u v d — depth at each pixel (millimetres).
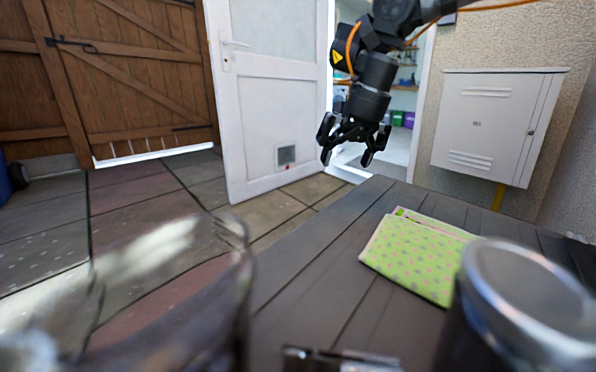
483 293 115
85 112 1629
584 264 269
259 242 1005
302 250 300
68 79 1545
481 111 868
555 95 722
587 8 779
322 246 310
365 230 349
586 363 91
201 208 1249
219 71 1063
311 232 338
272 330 201
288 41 1351
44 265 830
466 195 1178
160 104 1993
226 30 1048
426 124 1243
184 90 2127
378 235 332
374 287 253
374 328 210
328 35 1651
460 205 441
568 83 847
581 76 821
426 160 1286
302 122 1577
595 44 784
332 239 325
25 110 1427
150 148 1997
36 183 1438
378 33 285
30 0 1340
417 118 1259
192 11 2053
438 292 236
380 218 383
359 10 4215
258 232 1072
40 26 1387
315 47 1531
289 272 264
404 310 225
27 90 1417
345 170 1899
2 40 1295
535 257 140
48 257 867
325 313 219
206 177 1650
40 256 870
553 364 95
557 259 307
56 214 1133
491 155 876
